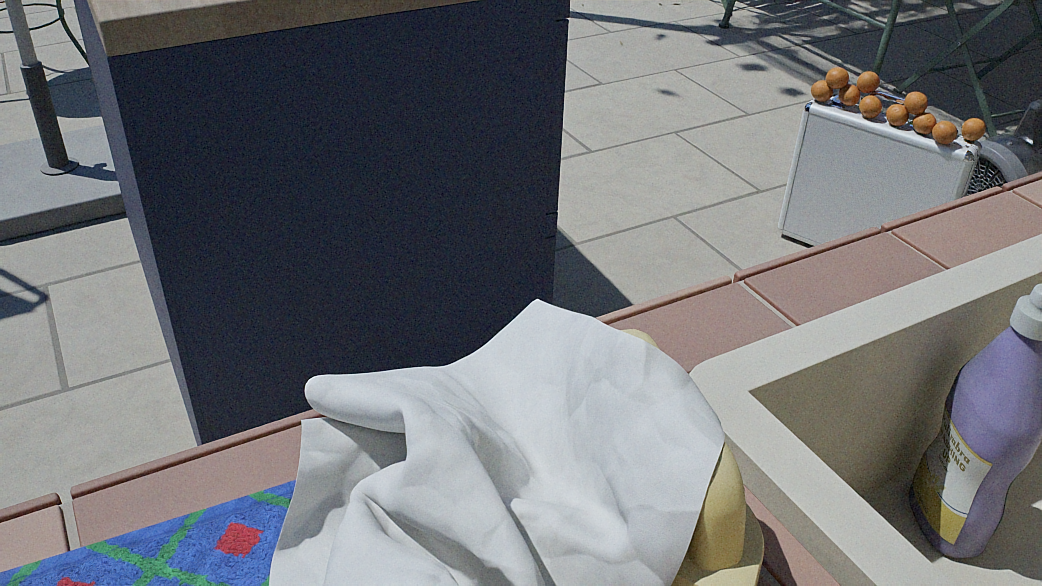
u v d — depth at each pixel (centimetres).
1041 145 210.1
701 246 232.0
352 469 48.0
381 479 44.9
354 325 138.0
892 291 64.0
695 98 305.6
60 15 295.2
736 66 329.3
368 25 113.2
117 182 239.5
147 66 103.5
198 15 103.0
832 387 60.3
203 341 127.1
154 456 169.7
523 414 54.1
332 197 124.2
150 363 191.1
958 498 64.8
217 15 104.0
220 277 122.9
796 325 63.2
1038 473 74.7
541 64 128.0
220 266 122.0
